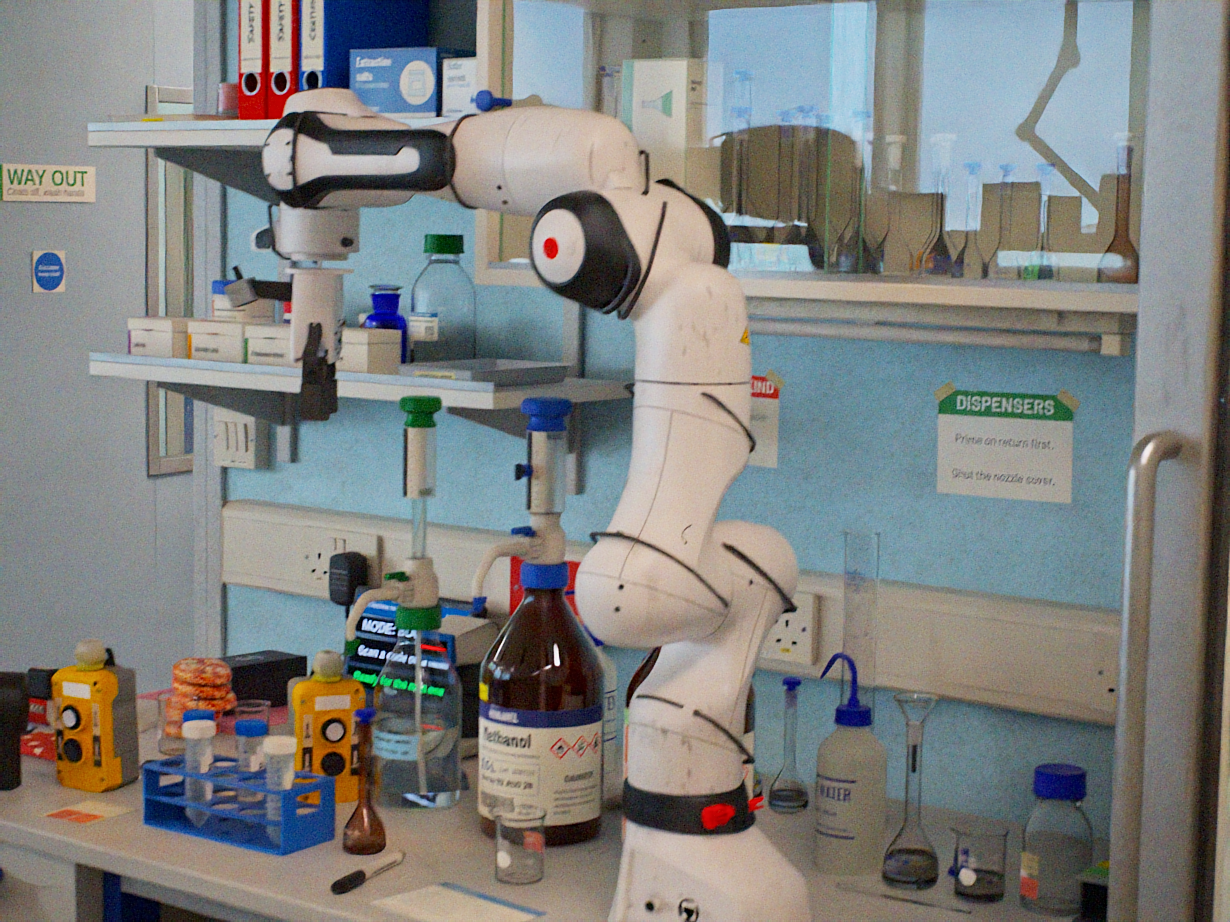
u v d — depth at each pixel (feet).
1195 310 5.565
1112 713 8.212
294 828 8.093
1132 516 5.508
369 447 10.569
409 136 7.557
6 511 14.671
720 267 7.141
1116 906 5.611
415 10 9.911
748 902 6.985
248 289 8.249
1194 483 5.600
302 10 9.578
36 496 14.861
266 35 9.730
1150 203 5.614
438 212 10.206
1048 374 8.465
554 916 7.418
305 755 8.705
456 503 10.272
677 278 7.033
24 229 14.614
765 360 9.214
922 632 8.662
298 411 10.829
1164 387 5.628
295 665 10.461
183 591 15.990
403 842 8.252
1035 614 8.375
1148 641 5.556
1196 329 5.567
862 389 8.951
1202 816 5.702
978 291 7.362
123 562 15.516
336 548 10.450
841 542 9.062
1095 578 8.412
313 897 7.577
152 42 15.368
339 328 8.360
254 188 10.566
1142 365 5.658
